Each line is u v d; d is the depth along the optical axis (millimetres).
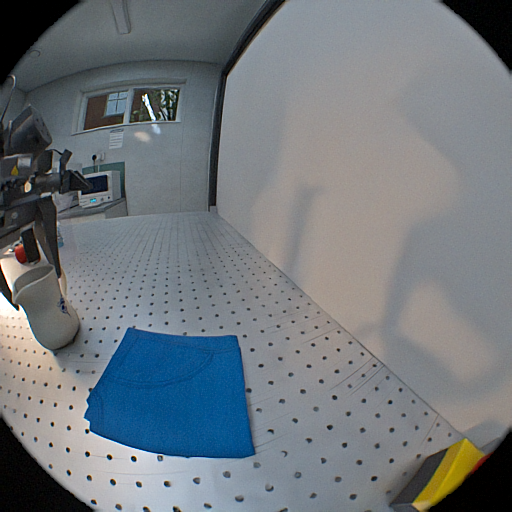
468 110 51
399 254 160
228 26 657
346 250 232
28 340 89
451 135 79
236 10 478
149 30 496
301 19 169
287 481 61
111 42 433
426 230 128
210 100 1414
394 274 167
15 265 207
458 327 91
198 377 148
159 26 490
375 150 165
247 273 380
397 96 113
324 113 221
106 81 808
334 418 116
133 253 412
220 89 708
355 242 217
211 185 920
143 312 231
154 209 1638
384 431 89
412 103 102
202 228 664
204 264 400
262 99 387
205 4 378
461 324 89
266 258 459
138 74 946
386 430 89
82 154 1037
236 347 183
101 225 638
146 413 96
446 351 98
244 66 469
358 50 122
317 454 83
